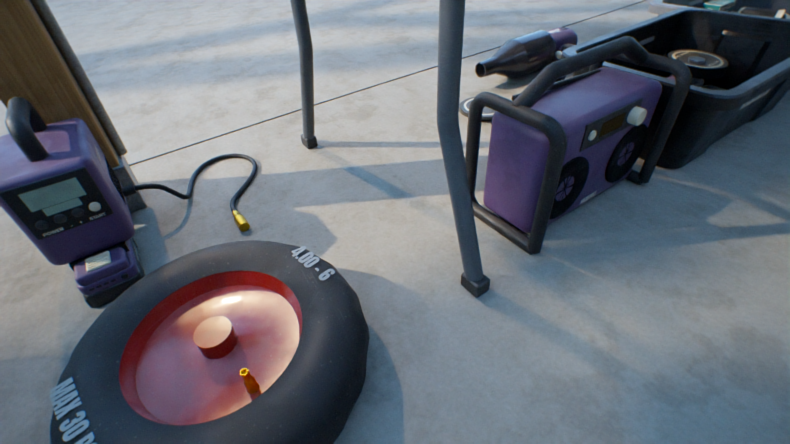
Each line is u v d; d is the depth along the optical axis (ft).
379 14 5.680
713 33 3.061
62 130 1.865
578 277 1.831
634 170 2.331
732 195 2.206
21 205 1.589
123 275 1.833
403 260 1.980
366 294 1.831
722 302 1.681
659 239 1.983
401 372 1.530
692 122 2.171
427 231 2.130
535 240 1.866
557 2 5.622
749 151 2.521
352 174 2.586
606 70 2.118
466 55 4.167
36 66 1.859
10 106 1.667
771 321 1.601
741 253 1.882
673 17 3.063
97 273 1.772
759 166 2.394
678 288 1.749
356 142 2.900
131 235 1.912
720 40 3.032
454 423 1.374
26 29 1.780
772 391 1.395
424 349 1.599
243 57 4.569
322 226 2.212
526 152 1.762
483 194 2.345
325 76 3.943
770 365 1.465
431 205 2.296
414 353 1.589
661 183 2.326
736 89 2.010
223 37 5.270
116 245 1.905
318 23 5.506
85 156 1.667
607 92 1.910
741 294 1.706
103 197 1.743
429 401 1.438
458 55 1.317
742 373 1.448
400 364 1.556
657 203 2.192
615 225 2.079
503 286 1.818
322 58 4.364
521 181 1.858
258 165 2.742
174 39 5.348
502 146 1.869
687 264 1.850
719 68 2.757
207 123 3.299
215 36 5.333
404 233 2.129
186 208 2.415
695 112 2.132
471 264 1.715
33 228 1.653
